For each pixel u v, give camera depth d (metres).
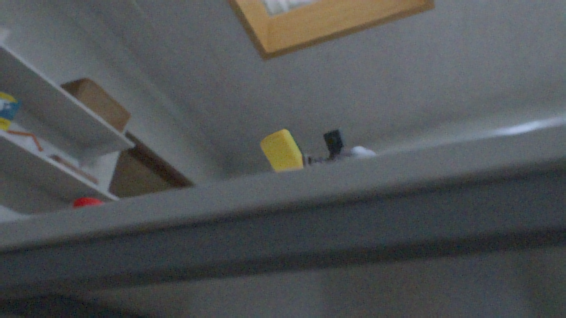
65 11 2.168
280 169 0.576
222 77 2.698
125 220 0.291
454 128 2.891
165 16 2.274
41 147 1.875
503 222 0.204
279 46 2.470
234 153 3.528
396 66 2.585
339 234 0.234
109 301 0.513
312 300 0.491
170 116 2.925
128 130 2.467
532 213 0.201
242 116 3.066
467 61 2.529
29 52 1.913
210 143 3.356
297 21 2.532
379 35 2.369
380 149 3.048
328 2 2.508
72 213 0.317
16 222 0.338
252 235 0.256
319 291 0.450
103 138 2.034
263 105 2.948
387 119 3.071
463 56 2.502
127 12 2.254
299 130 3.214
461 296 0.461
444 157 0.225
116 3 2.203
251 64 2.589
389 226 0.225
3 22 1.816
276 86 2.767
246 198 0.261
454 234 0.210
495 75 2.642
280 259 0.243
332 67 2.602
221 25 2.323
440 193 0.225
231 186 0.271
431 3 2.151
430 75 2.652
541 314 0.545
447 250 0.224
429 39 2.389
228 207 0.263
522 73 2.622
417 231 0.218
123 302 0.517
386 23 2.270
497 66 2.571
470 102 2.874
